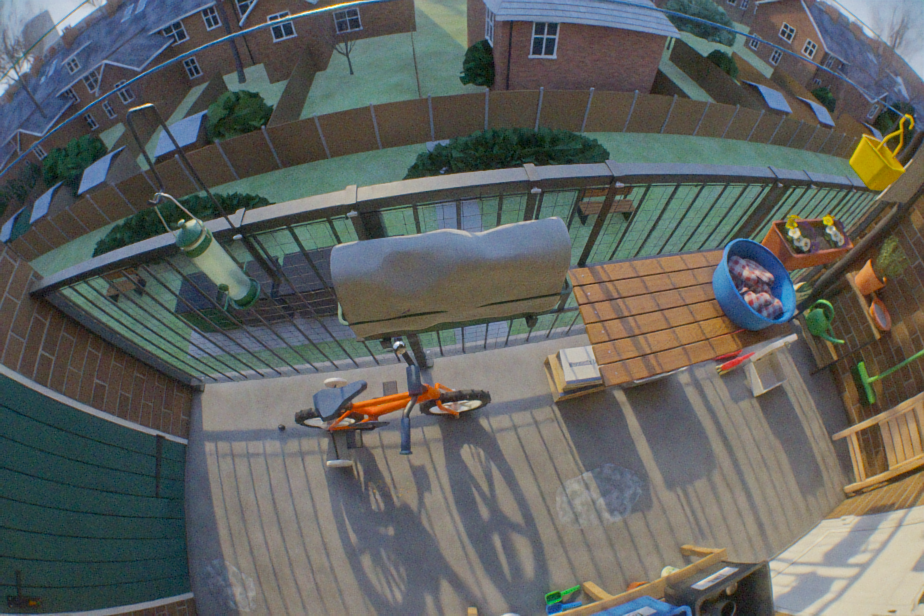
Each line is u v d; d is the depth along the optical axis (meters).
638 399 1.554
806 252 0.911
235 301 0.671
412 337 1.351
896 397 0.977
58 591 0.370
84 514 0.659
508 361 1.673
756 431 1.414
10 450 0.428
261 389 1.601
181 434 1.401
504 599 1.135
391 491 1.379
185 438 1.425
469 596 1.146
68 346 0.801
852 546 0.681
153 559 0.909
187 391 1.535
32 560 0.335
